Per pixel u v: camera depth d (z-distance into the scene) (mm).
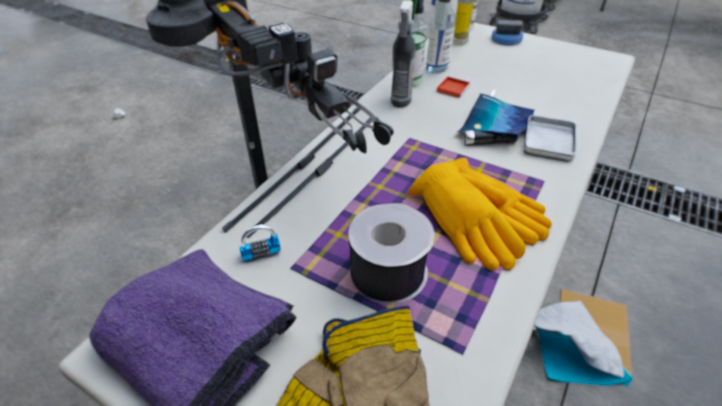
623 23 3423
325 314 772
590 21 3455
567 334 1437
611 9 3616
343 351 673
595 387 1443
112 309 692
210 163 2272
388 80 1337
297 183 1013
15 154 2339
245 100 1242
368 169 1046
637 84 2781
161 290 708
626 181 2151
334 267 839
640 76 2850
